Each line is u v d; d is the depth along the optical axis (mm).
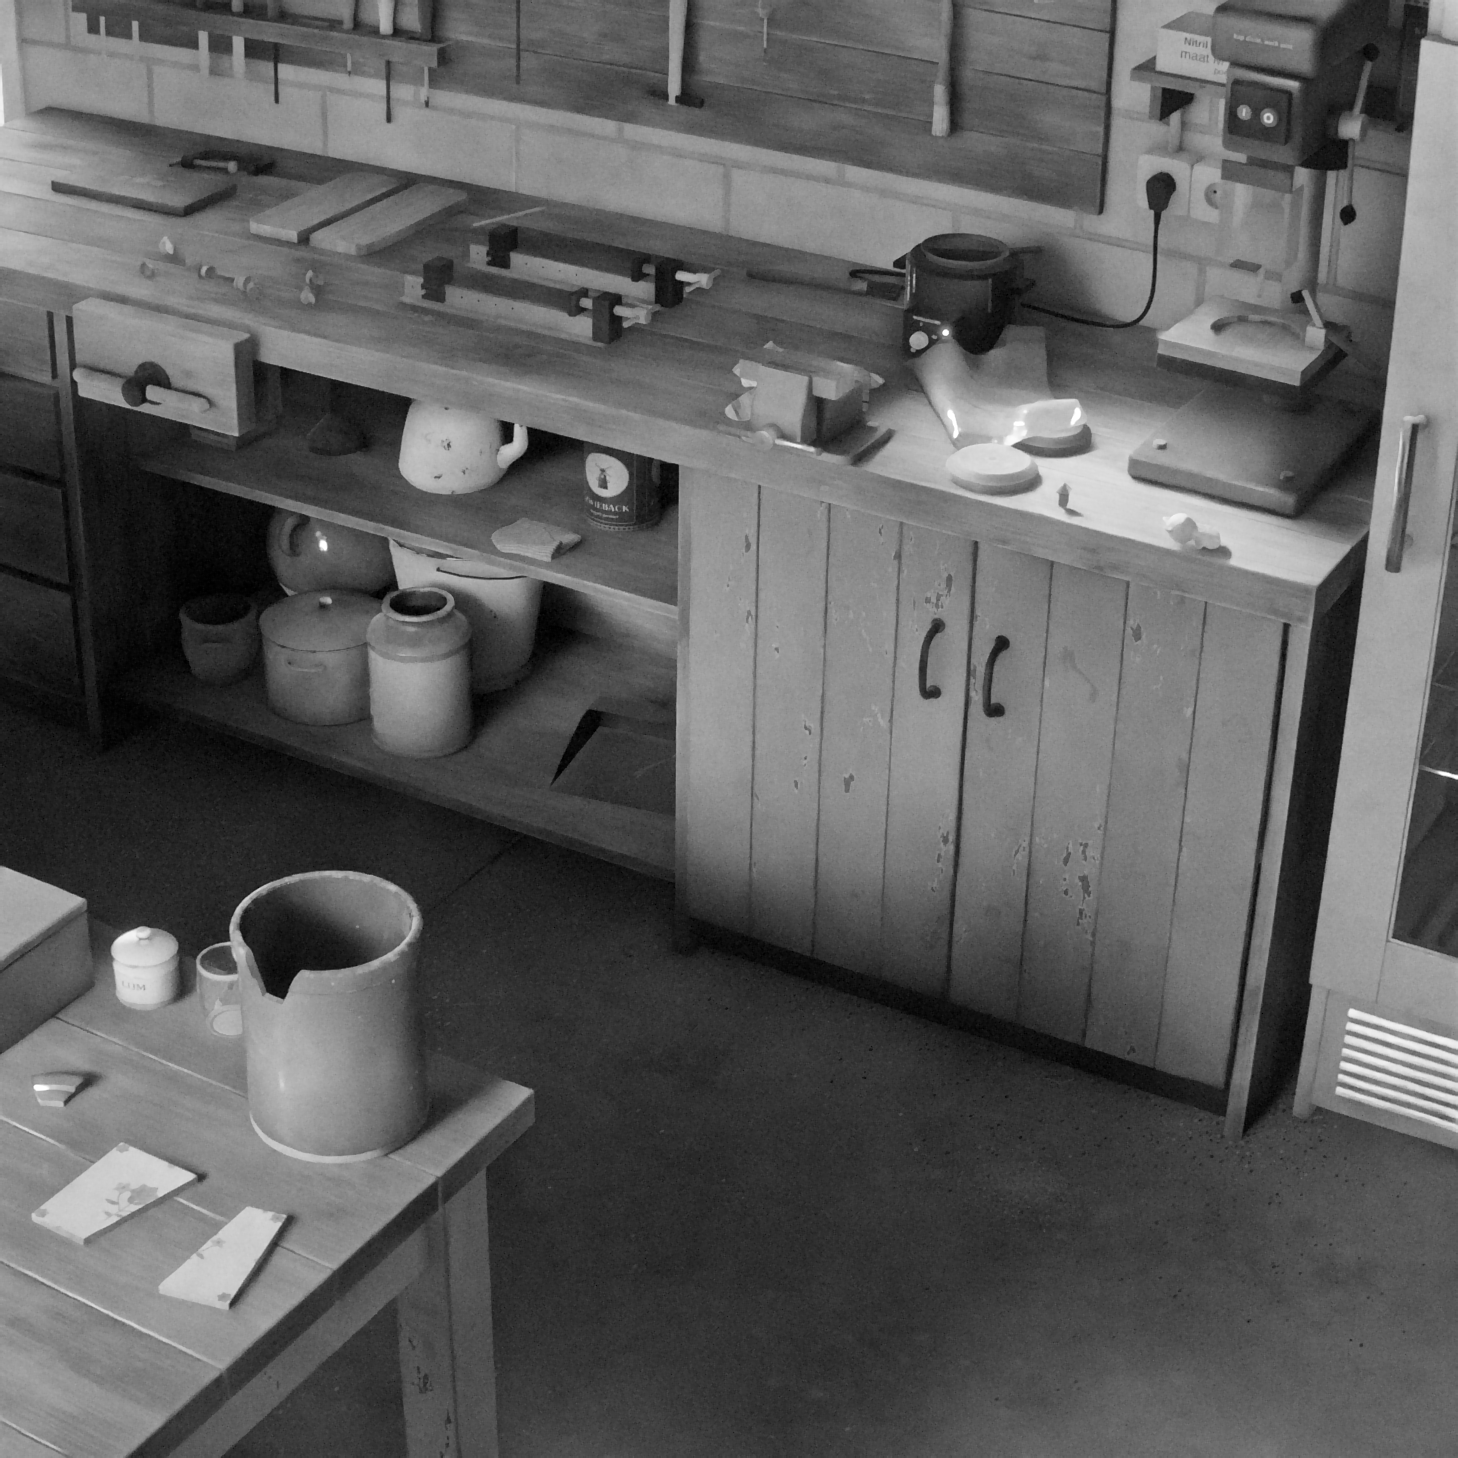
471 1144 2649
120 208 4648
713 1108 4002
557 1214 3789
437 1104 2702
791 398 3706
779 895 4165
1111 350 4137
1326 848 3923
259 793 4732
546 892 4485
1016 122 4172
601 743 4636
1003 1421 3443
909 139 4277
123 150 4928
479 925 4399
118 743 4869
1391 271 3987
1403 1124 3900
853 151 4335
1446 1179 3863
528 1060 4094
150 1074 2731
